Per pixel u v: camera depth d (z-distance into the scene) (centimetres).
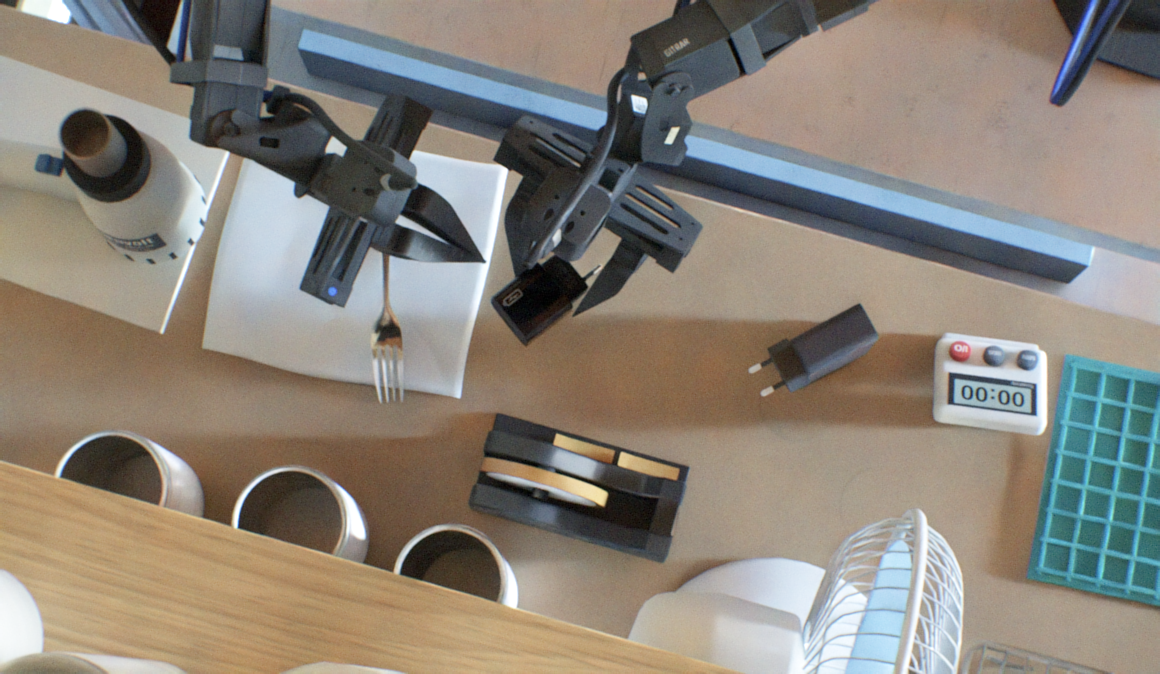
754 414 170.3
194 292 171.7
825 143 186.5
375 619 113.4
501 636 113.3
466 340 170.9
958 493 169.4
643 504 168.1
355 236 159.4
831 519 169.2
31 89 173.2
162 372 170.8
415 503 169.4
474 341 171.1
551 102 235.4
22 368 170.9
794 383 163.6
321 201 157.8
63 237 171.5
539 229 149.5
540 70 187.4
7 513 114.2
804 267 172.0
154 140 159.3
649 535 162.8
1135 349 171.0
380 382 170.4
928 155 186.3
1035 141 186.5
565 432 169.5
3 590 108.2
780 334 171.2
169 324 171.4
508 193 172.8
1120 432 169.5
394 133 156.1
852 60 187.5
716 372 170.8
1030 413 165.7
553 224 147.3
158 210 159.6
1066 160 186.3
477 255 162.1
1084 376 170.4
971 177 186.0
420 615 113.4
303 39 236.4
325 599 113.6
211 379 170.7
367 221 149.3
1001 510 169.2
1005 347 169.2
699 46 149.9
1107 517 168.6
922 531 135.6
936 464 169.8
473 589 167.6
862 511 169.2
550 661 113.1
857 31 187.9
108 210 156.4
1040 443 170.0
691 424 170.2
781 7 150.1
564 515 164.0
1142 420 169.9
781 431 170.1
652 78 150.5
